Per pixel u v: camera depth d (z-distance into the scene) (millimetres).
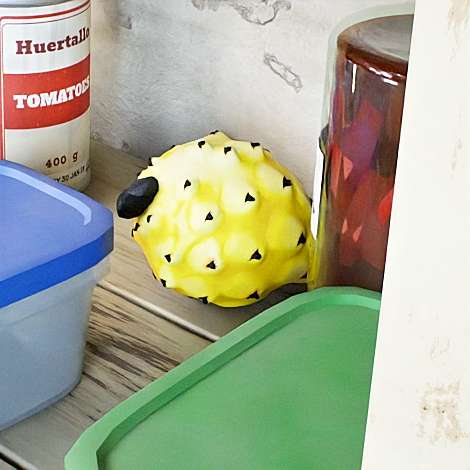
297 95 672
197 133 726
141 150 759
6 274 464
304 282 618
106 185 709
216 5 689
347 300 462
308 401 407
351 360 429
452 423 197
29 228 500
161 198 567
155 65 731
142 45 732
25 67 647
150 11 721
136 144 760
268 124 691
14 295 468
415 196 188
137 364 556
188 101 723
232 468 375
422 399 199
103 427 385
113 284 615
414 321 195
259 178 568
